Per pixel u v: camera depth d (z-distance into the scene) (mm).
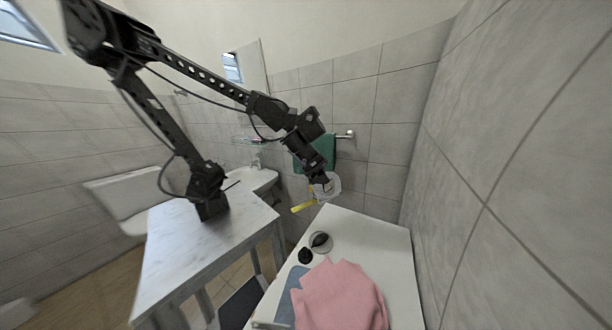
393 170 714
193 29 1120
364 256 390
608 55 107
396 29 552
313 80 768
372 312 275
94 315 1203
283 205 1317
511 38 188
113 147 1440
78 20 352
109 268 1496
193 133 1776
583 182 98
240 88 364
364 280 319
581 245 96
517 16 194
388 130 665
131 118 1493
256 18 824
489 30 243
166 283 356
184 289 358
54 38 1249
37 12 1219
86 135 1344
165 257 415
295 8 704
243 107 1116
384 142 691
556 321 106
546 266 109
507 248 132
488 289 148
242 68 983
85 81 1324
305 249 389
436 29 510
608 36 111
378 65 607
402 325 284
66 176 1316
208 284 1221
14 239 1254
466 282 176
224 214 547
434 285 255
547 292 109
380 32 575
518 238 124
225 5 903
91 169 1381
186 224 520
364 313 272
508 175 138
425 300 293
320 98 781
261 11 796
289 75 832
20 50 1186
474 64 252
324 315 284
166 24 1262
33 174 1242
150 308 325
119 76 395
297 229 1331
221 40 1014
